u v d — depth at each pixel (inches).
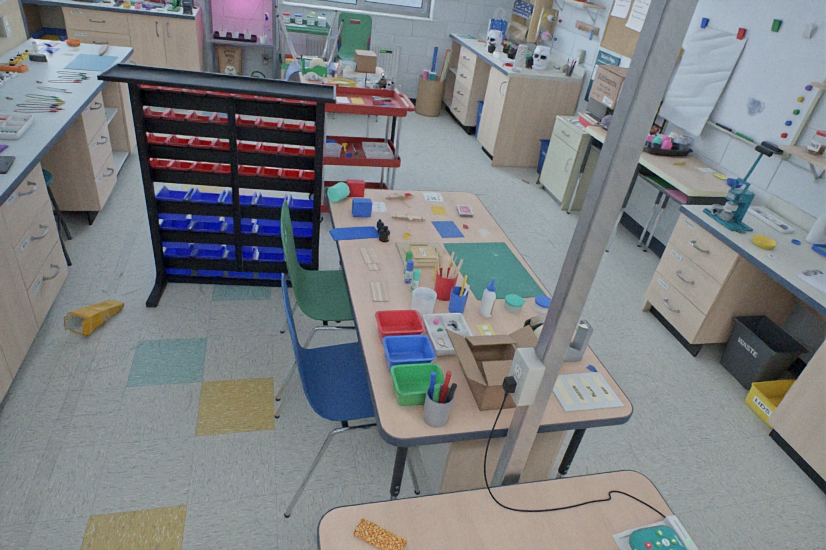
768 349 105.04
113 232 129.74
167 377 93.38
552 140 179.57
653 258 156.39
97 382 90.38
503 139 197.88
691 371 114.34
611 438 95.26
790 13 116.62
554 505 54.48
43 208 95.98
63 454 78.33
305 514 75.54
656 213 158.60
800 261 100.17
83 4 185.15
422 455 82.47
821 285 92.78
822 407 88.43
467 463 71.67
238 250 114.73
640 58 34.46
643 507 55.71
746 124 127.79
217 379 94.53
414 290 70.26
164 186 112.34
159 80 88.28
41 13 202.37
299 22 215.58
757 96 124.80
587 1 181.55
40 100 113.36
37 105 110.72
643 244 163.36
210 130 100.21
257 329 107.08
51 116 106.73
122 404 87.26
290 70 171.83
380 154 145.72
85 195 126.80
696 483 89.38
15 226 85.15
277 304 114.68
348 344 82.38
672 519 52.63
